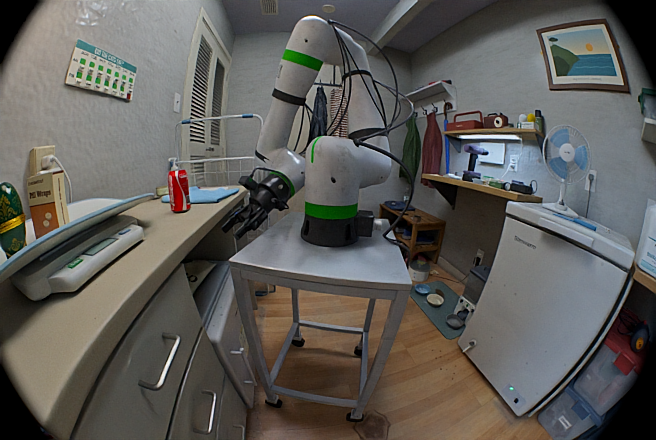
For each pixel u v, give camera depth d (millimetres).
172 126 866
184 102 929
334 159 425
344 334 1039
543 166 720
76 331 70
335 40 444
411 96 1875
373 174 516
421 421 475
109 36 225
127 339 133
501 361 509
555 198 652
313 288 362
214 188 908
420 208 2154
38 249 65
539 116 641
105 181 428
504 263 626
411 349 891
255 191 555
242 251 424
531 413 240
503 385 439
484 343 643
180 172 461
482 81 1062
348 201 461
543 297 404
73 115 222
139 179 638
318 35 412
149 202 604
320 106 1844
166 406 145
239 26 1416
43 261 82
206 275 649
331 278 348
